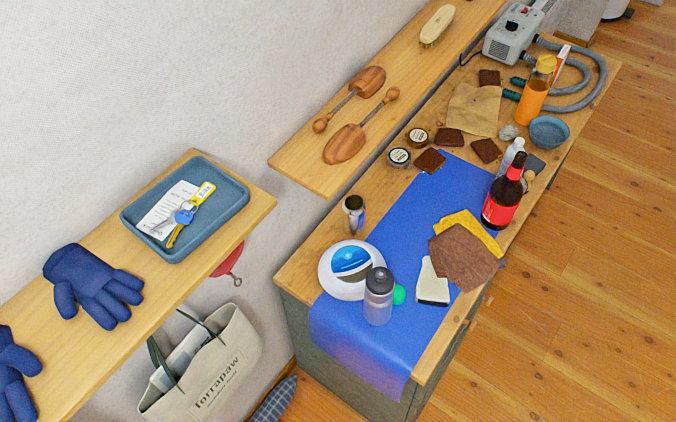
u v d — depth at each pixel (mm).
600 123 2727
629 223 2370
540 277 2213
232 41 847
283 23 936
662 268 2238
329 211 1559
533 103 1619
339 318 1311
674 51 3050
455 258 1366
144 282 737
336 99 1217
